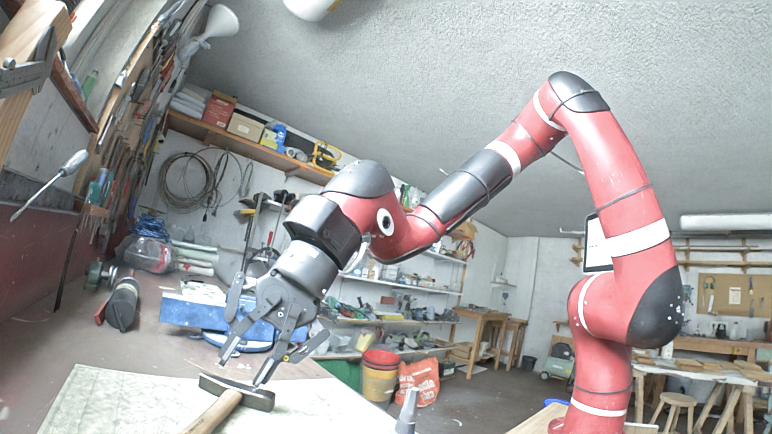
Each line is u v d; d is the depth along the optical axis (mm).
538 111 455
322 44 1253
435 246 2939
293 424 290
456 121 1723
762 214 1249
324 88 1622
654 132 1165
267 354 527
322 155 2107
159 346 387
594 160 362
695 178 1362
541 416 577
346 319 2158
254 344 522
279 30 1169
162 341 411
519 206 3008
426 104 1621
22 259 245
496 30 989
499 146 524
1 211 180
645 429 431
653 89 918
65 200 370
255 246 2009
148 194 1511
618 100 1089
